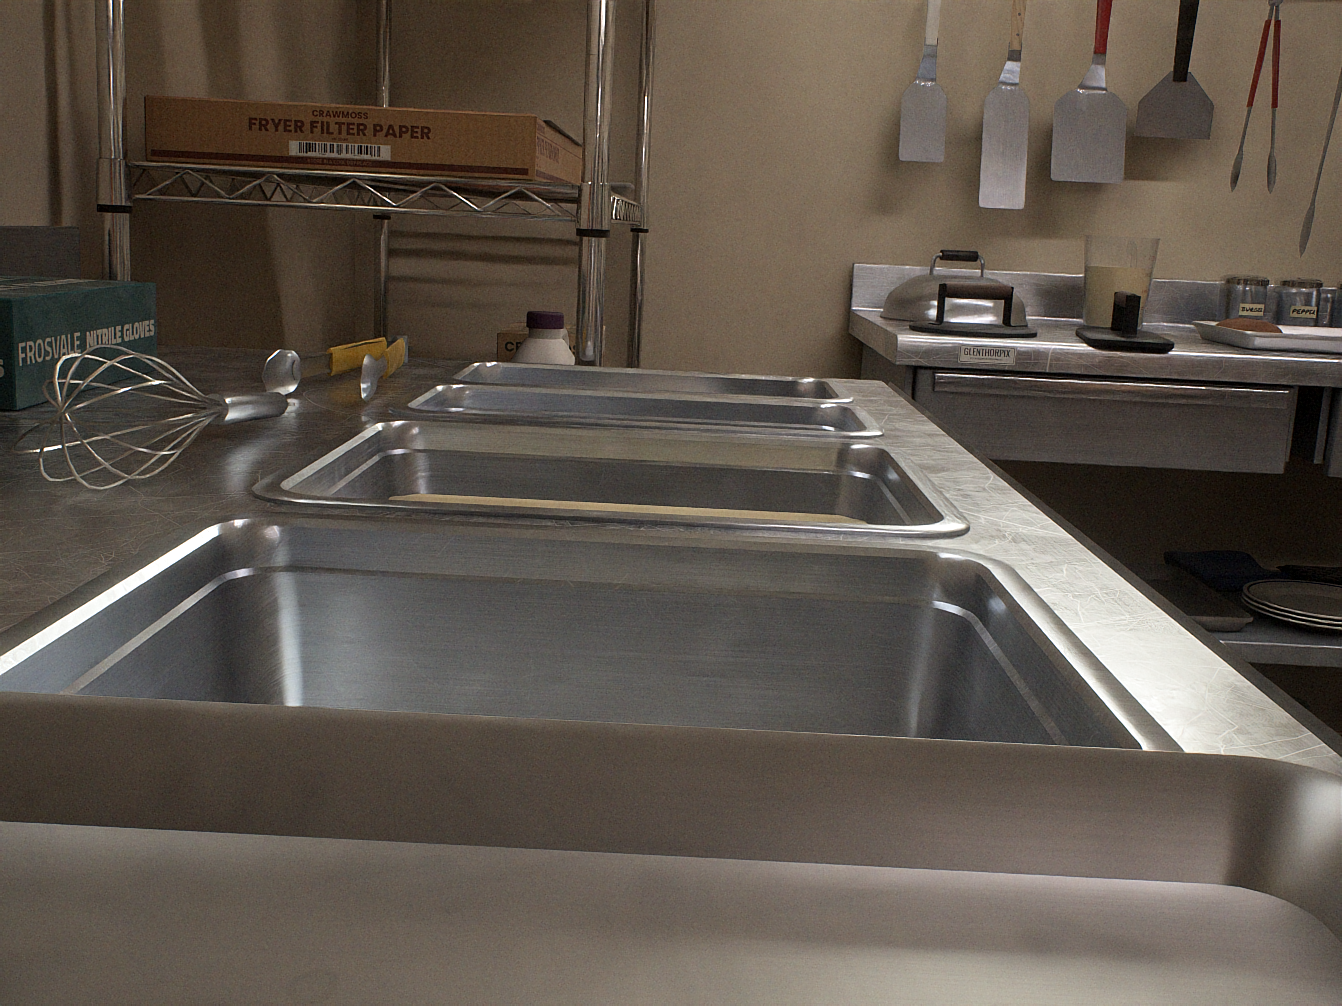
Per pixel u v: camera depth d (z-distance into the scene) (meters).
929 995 0.237
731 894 0.270
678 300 2.444
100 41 1.238
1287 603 2.130
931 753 0.287
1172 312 2.412
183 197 1.272
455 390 1.040
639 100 2.323
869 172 2.400
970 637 0.542
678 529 0.597
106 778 0.284
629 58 2.369
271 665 0.568
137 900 0.256
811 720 0.572
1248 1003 0.240
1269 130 2.379
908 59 2.364
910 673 0.569
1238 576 2.297
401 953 0.242
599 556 0.568
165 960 0.236
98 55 1.243
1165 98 2.311
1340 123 2.375
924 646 0.566
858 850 0.282
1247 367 1.861
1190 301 2.408
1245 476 2.491
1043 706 0.442
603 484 0.851
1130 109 2.375
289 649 0.570
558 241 2.428
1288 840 0.279
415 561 0.570
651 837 0.282
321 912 0.255
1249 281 2.241
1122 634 0.469
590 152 1.251
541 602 0.569
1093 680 0.409
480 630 0.570
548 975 0.238
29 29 1.218
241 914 0.253
